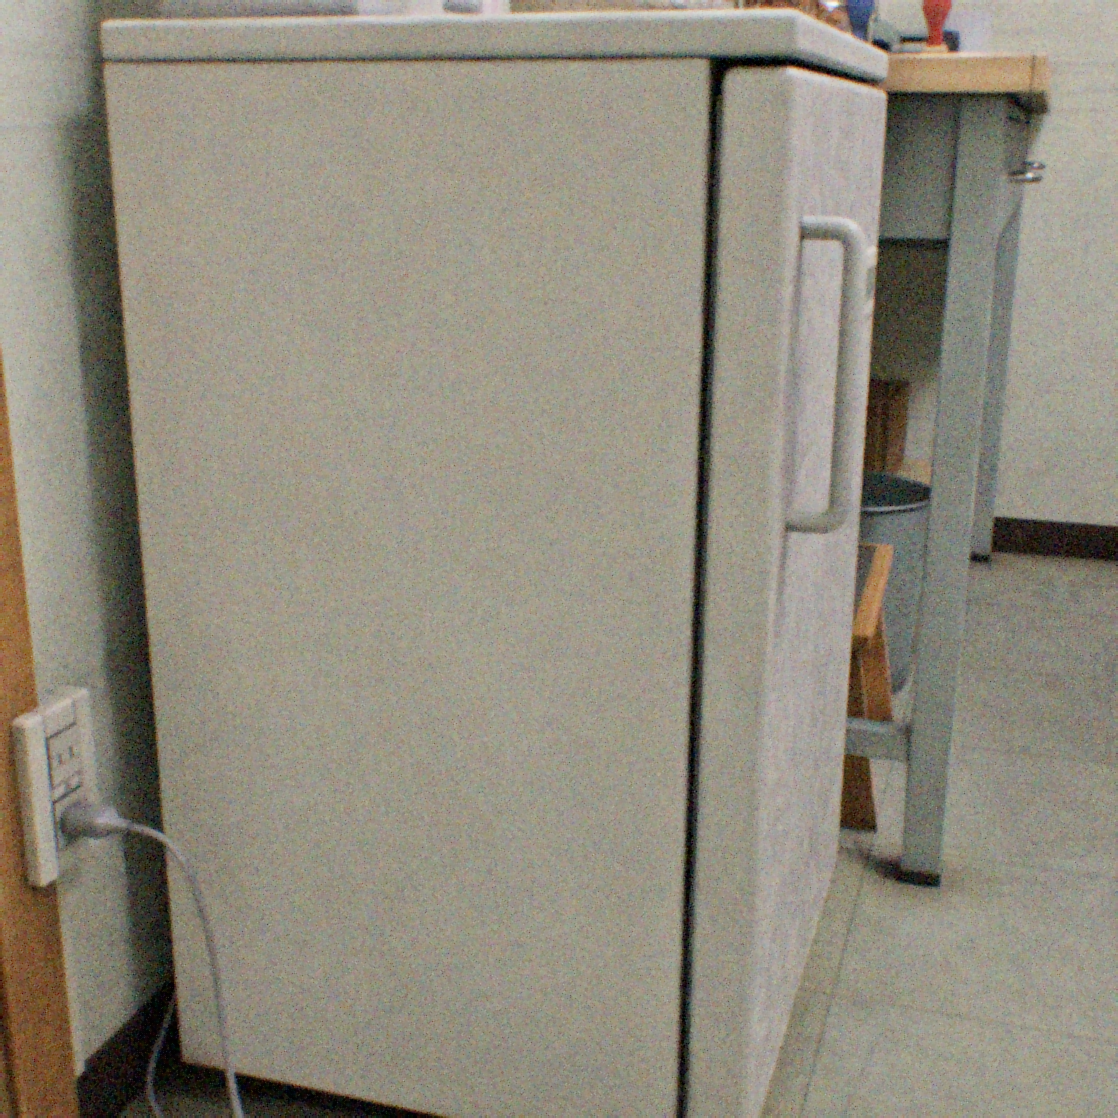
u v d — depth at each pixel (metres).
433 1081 1.088
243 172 0.937
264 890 1.087
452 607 0.977
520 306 0.906
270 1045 1.126
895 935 1.407
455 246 0.909
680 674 0.941
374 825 1.043
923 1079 1.193
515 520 0.946
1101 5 2.420
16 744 0.971
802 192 0.868
